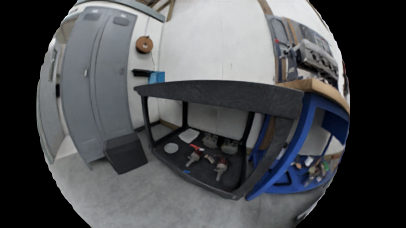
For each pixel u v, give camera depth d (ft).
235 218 0.544
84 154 0.793
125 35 1.525
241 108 0.668
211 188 1.092
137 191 1.123
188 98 0.976
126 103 2.292
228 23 1.980
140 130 4.223
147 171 1.885
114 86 1.813
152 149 2.097
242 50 2.088
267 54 1.642
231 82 0.666
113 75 1.698
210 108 3.234
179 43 3.402
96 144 1.290
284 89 0.404
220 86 0.740
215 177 1.470
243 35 1.879
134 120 3.854
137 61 3.362
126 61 1.946
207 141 2.575
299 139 0.431
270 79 1.809
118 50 1.564
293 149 0.483
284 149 1.292
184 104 3.639
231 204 0.955
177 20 3.117
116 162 1.350
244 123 2.575
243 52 2.091
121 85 2.022
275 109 0.487
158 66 4.590
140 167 1.958
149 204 0.884
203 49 2.849
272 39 1.312
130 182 1.302
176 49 3.577
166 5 3.569
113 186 0.899
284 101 0.425
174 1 3.104
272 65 1.651
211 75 2.936
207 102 0.849
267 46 1.545
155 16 2.913
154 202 0.979
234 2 1.381
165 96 1.212
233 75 2.494
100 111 1.490
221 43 2.406
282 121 0.476
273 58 1.559
